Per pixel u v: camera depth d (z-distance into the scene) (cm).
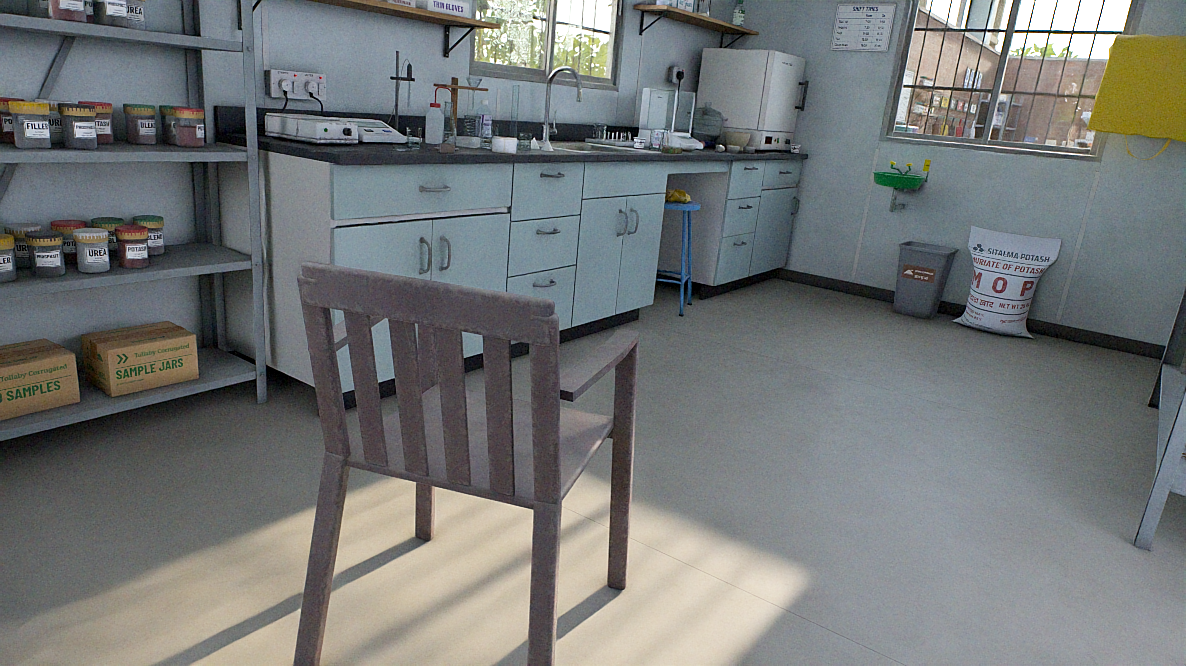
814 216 520.5
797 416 293.7
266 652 149.9
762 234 492.0
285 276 253.1
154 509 194.7
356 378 127.7
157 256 241.7
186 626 155.0
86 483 203.8
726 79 483.2
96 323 247.0
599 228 345.1
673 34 472.7
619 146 402.8
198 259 242.5
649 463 244.0
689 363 344.2
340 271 118.6
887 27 470.6
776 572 191.4
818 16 494.9
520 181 295.3
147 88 242.3
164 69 245.0
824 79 500.0
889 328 435.4
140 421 241.8
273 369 294.1
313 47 284.1
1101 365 399.1
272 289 259.2
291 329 256.8
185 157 223.5
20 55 214.3
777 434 275.3
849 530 214.3
